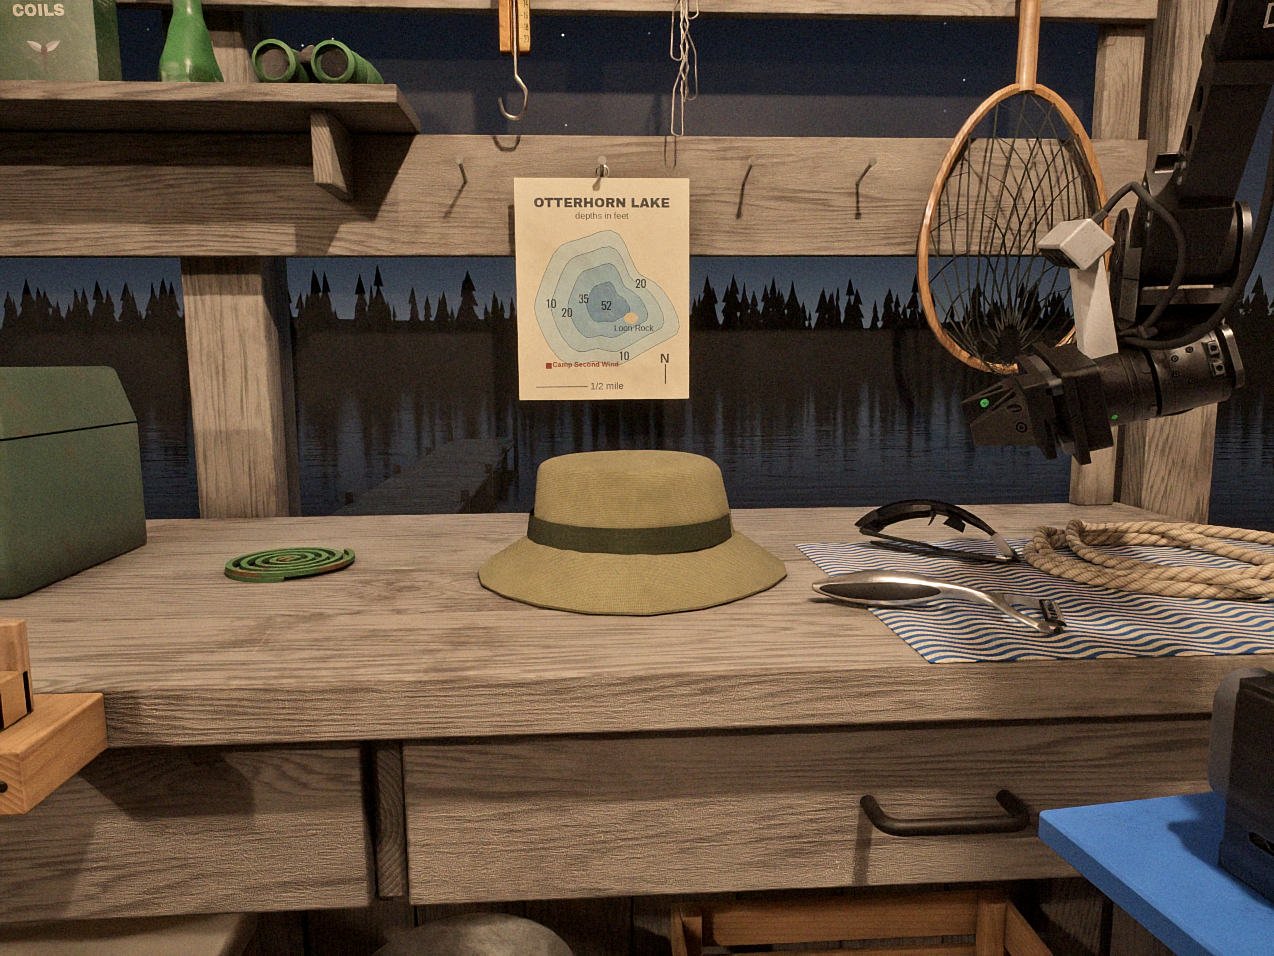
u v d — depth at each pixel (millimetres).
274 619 616
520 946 950
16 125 898
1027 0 925
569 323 946
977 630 576
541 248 934
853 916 1016
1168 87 1027
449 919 952
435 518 1007
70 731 456
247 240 942
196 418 1006
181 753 520
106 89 814
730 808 546
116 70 878
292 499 1083
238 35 953
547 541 689
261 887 535
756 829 549
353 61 831
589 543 666
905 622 594
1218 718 288
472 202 950
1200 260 591
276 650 550
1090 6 960
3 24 844
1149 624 586
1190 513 1093
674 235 940
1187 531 804
